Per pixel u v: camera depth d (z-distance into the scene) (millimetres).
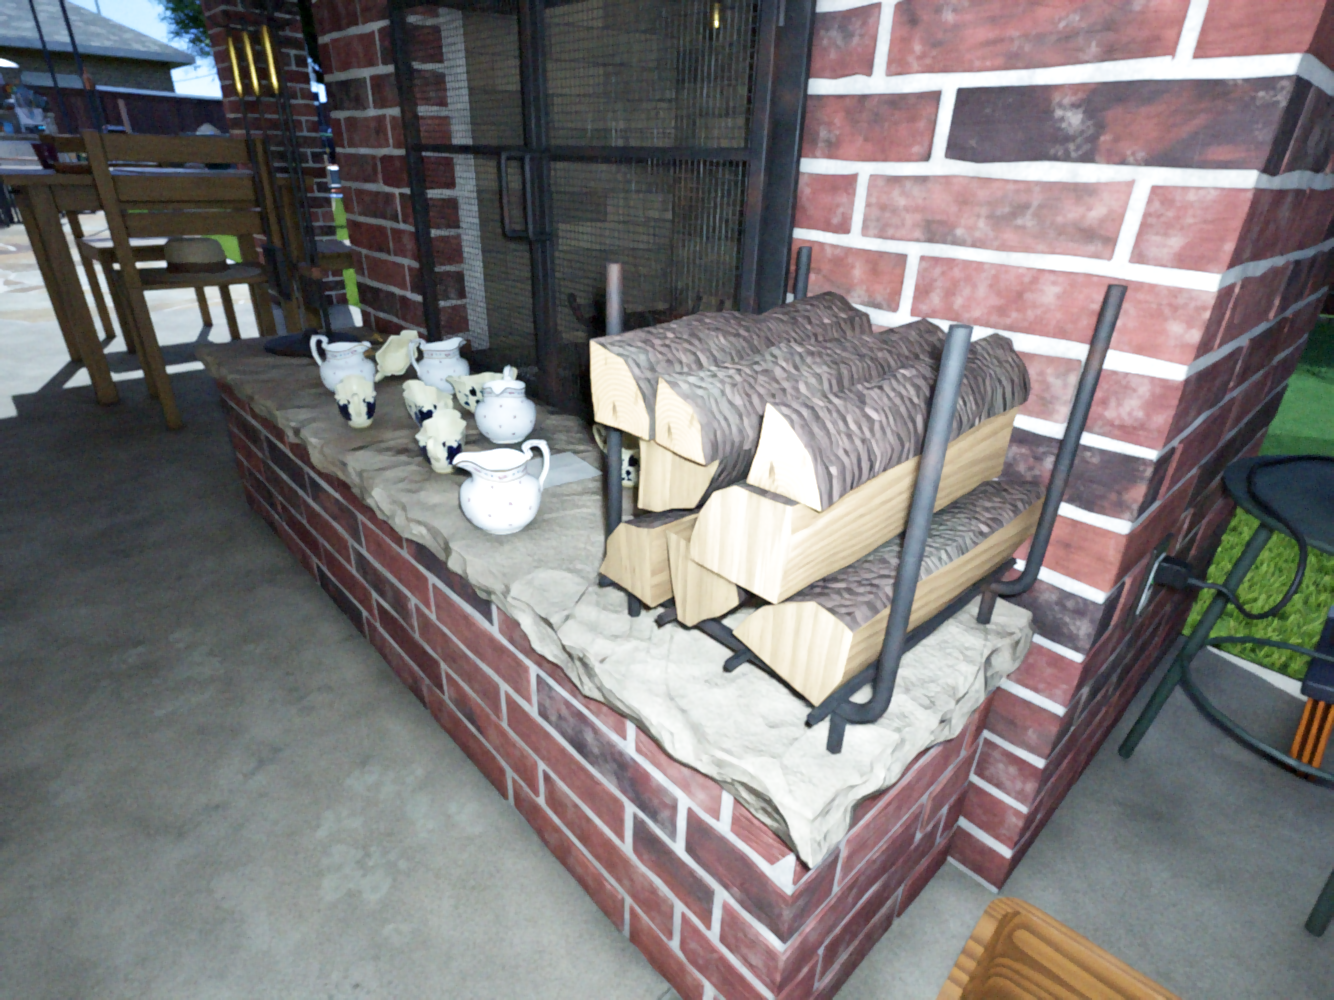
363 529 1147
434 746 1103
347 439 1128
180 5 25918
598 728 738
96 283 3262
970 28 645
